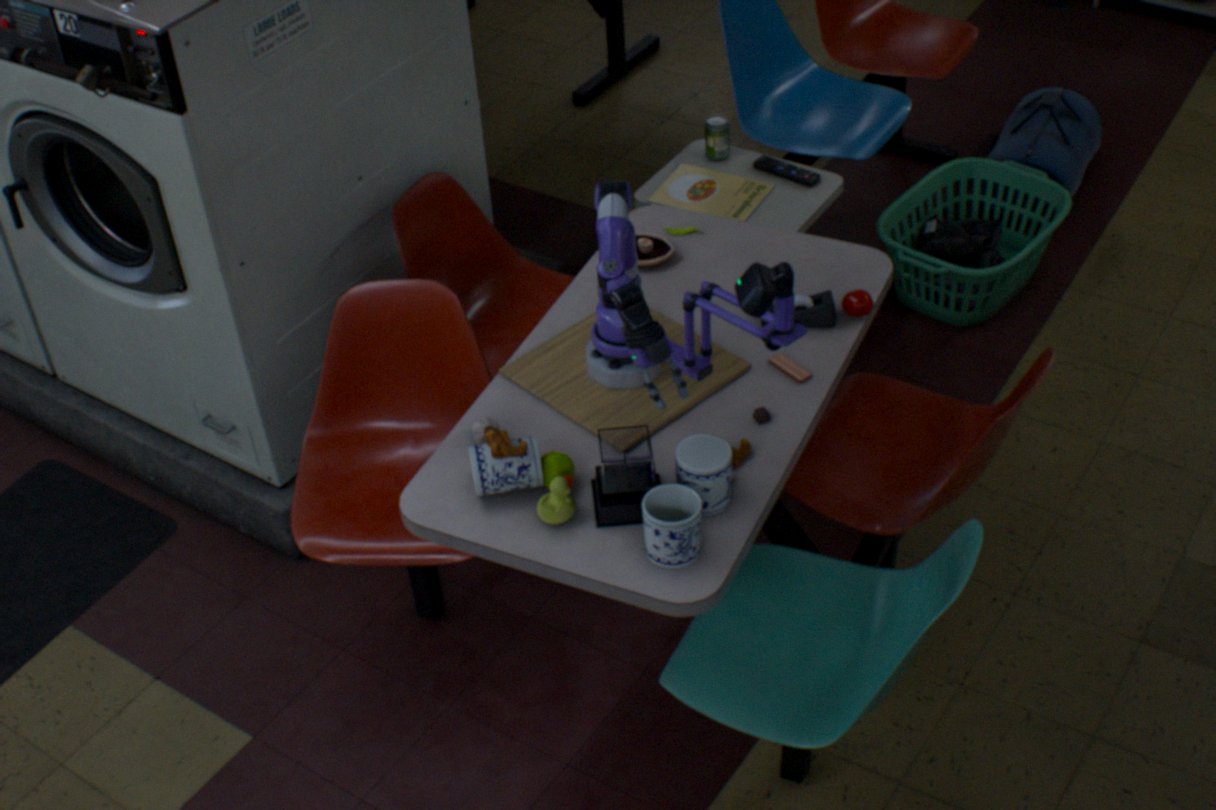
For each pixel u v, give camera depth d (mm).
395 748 3116
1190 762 2879
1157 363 3916
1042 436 3730
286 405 3453
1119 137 4862
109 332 3598
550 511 2601
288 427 3485
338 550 3010
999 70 5292
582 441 2815
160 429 3748
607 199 2655
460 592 3475
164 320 3395
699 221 3383
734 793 2951
